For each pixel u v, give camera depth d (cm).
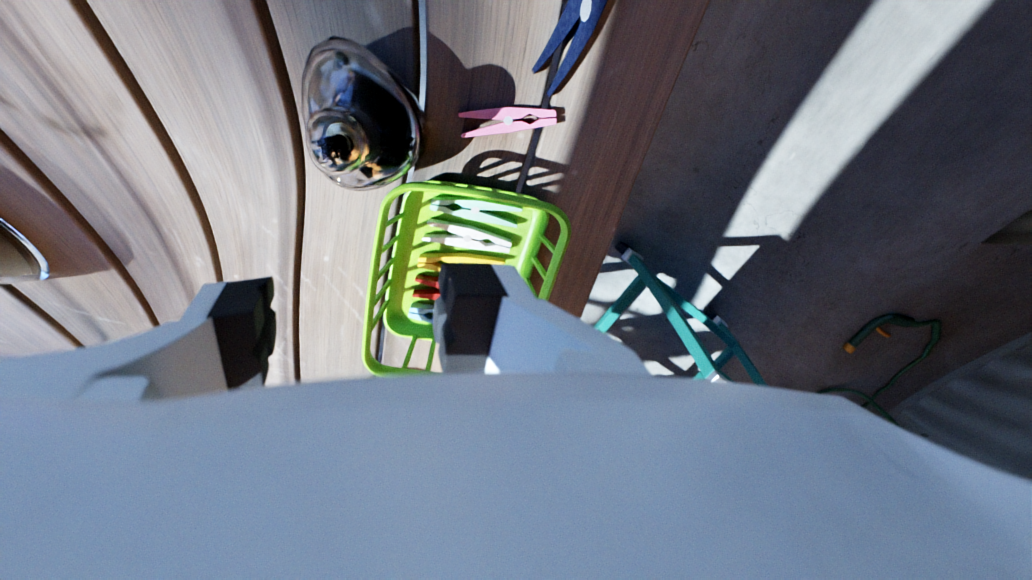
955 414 127.9
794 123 74.7
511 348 7.5
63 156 25.5
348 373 42.6
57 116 24.3
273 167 25.2
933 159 82.8
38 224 28.4
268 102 22.7
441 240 31.1
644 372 6.2
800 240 92.6
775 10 65.3
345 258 32.6
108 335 34.8
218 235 28.4
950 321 113.9
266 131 23.7
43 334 35.0
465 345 7.7
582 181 28.3
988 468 5.2
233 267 30.9
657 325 119.9
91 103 23.7
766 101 71.9
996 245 98.4
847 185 83.5
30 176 26.5
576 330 6.6
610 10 20.6
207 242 28.8
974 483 5.1
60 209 27.6
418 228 31.1
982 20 71.5
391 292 34.8
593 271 35.2
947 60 73.4
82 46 22.4
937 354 123.5
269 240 29.6
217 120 23.4
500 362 7.9
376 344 40.4
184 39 21.6
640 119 24.0
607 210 30.4
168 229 27.9
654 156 79.0
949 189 87.4
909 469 5.2
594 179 28.1
